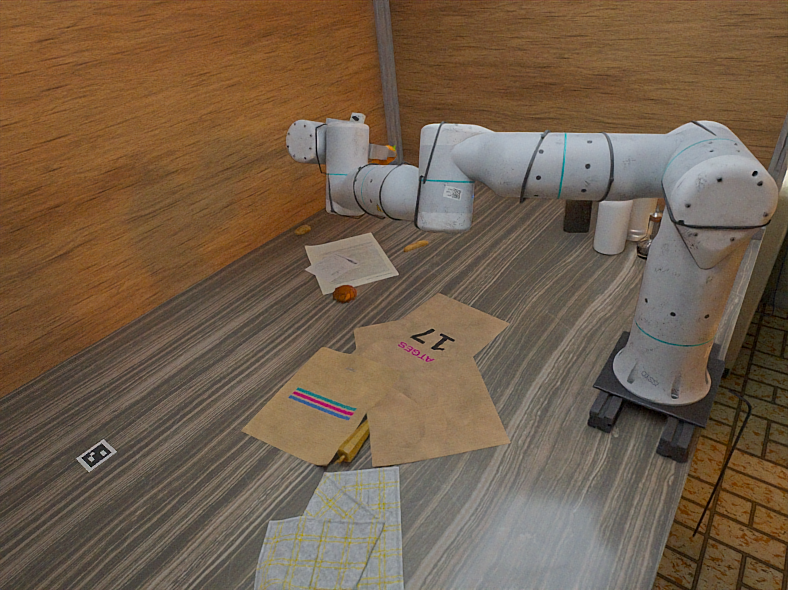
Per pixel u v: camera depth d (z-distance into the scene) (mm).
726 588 1442
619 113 1451
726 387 2041
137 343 1245
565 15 1405
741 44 1208
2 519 867
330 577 721
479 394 985
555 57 1478
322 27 1562
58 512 867
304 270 1450
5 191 1030
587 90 1471
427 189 854
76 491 899
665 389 855
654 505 765
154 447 964
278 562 742
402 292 1305
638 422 893
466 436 906
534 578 697
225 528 809
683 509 1645
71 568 781
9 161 1021
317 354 1135
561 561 712
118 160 1189
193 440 968
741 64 1227
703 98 1310
